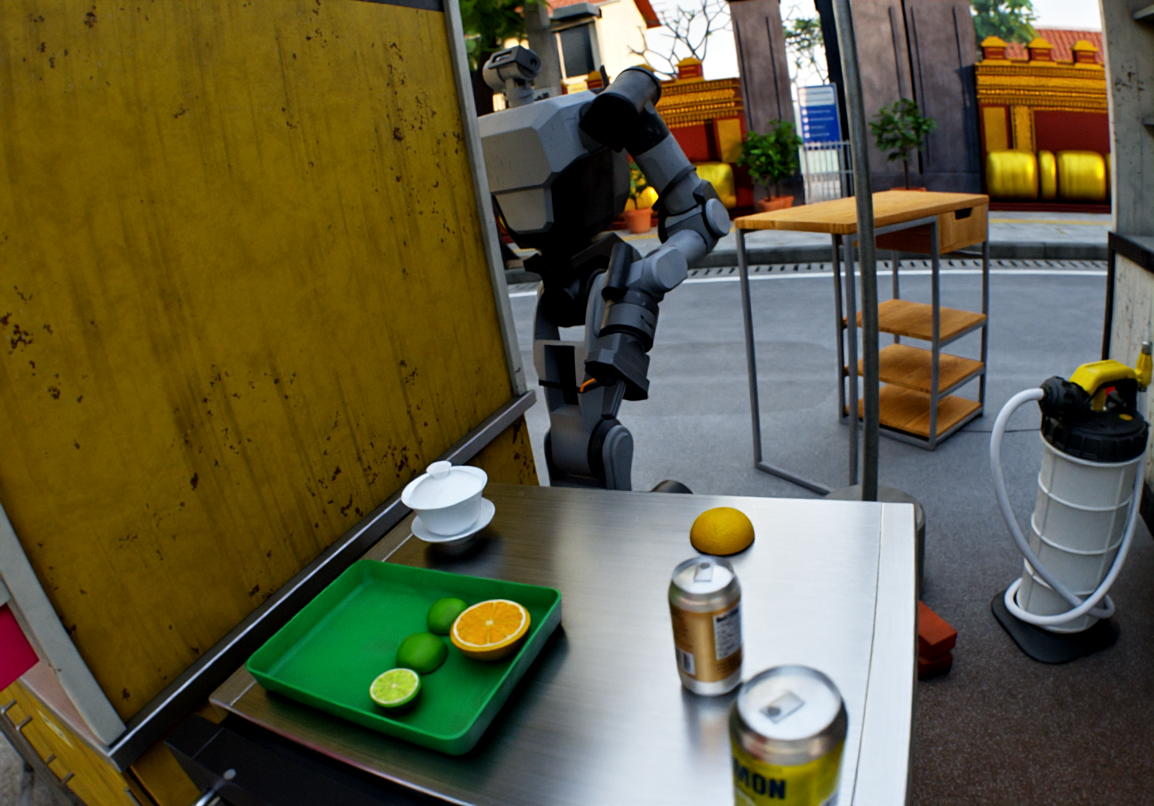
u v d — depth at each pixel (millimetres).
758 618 563
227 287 697
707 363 3962
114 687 545
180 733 495
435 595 654
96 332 542
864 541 638
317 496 844
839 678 479
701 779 415
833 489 2381
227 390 706
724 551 656
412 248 1013
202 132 636
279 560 780
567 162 1212
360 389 920
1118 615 1496
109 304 554
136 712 566
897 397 2951
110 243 548
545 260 1386
